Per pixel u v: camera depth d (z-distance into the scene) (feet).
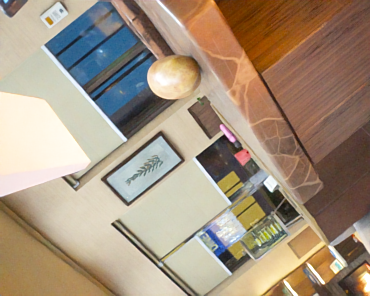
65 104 20.753
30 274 19.582
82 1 18.805
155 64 2.884
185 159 23.642
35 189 21.649
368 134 17.477
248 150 19.278
